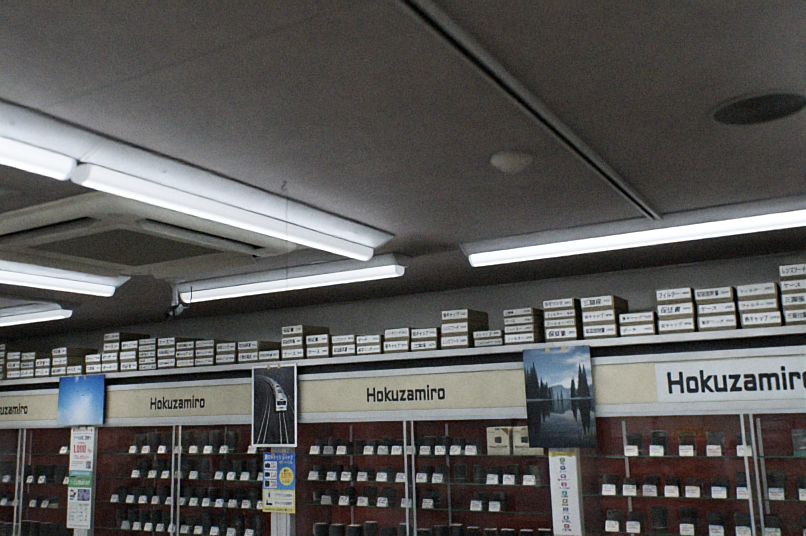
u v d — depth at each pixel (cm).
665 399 310.1
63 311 413.9
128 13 118.8
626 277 370.0
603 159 198.3
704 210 251.7
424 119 166.7
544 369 333.1
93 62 134.9
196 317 502.3
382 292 417.6
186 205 202.0
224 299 425.4
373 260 314.6
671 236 261.2
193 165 192.7
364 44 131.3
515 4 119.7
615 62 141.4
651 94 156.8
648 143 186.9
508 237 284.5
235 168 196.3
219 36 127.0
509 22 125.3
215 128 168.2
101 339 548.1
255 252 275.8
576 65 142.2
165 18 120.6
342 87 148.7
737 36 132.6
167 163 186.8
